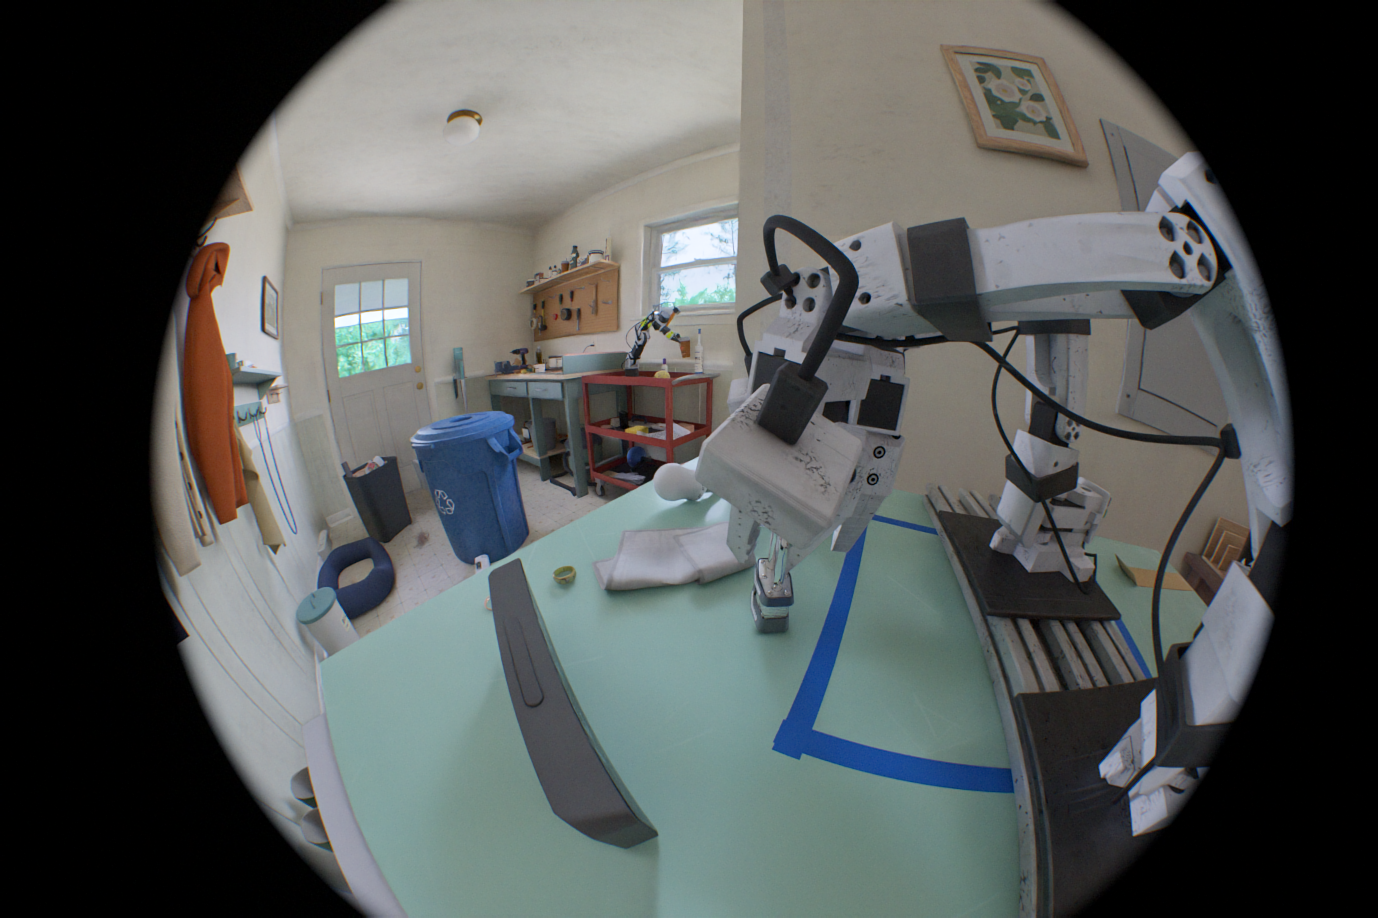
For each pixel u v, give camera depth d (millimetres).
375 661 110
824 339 56
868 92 300
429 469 1095
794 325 117
